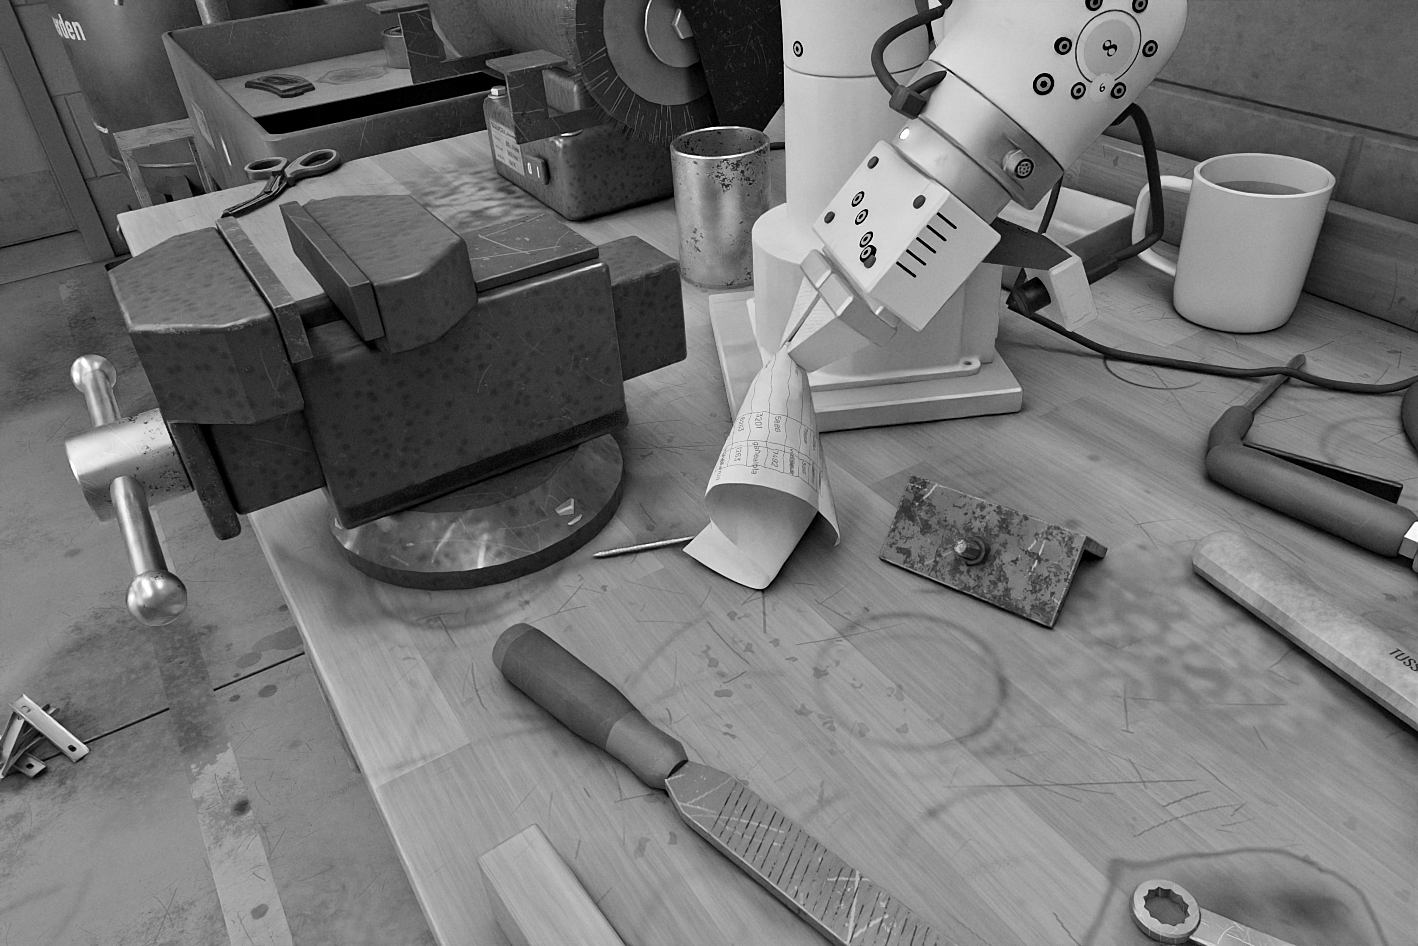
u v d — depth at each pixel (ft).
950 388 2.051
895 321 1.496
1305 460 1.786
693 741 1.439
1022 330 2.344
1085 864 1.248
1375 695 1.385
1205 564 1.601
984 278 2.013
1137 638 1.546
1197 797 1.315
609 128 2.963
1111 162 2.730
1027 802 1.324
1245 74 2.479
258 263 1.518
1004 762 1.377
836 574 1.706
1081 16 1.332
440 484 1.741
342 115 6.065
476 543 1.725
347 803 5.073
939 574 1.660
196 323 1.379
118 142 8.085
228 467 1.582
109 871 4.841
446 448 1.715
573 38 2.570
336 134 3.829
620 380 1.840
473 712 1.509
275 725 5.518
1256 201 2.094
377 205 1.706
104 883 4.789
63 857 4.920
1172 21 1.365
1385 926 1.162
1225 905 1.191
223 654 5.991
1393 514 1.617
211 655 5.991
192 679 5.839
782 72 2.836
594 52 2.604
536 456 1.818
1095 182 2.796
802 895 1.196
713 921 1.218
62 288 10.546
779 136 3.588
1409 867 1.218
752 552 1.634
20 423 8.339
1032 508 1.815
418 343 1.523
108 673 5.923
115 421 1.569
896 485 1.895
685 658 1.571
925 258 1.448
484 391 1.703
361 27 5.903
